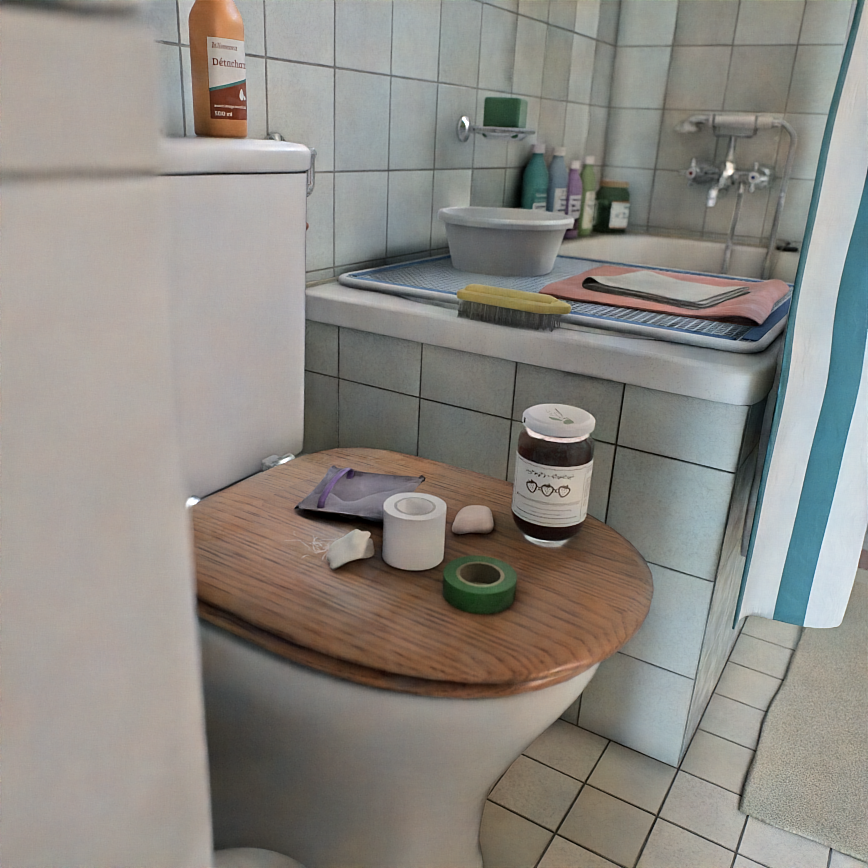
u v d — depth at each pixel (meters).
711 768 1.122
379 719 0.639
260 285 0.912
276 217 0.907
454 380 1.127
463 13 1.467
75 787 0.284
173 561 0.300
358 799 0.753
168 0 0.938
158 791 0.322
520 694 0.634
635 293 1.179
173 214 0.784
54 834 0.281
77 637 0.270
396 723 0.638
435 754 0.664
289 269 0.947
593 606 0.672
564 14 1.814
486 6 1.528
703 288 1.249
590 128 2.089
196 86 0.882
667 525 1.019
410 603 0.661
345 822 0.787
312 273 1.270
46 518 0.249
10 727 0.255
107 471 0.265
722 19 1.963
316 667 0.631
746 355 0.974
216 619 0.678
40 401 0.238
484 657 0.602
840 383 0.813
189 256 0.814
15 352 0.228
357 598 0.665
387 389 1.201
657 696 1.098
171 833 0.335
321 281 1.284
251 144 0.850
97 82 0.230
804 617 0.899
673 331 1.018
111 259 0.248
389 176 1.387
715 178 2.008
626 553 0.763
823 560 0.877
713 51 1.993
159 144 0.253
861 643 1.418
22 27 0.209
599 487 1.055
